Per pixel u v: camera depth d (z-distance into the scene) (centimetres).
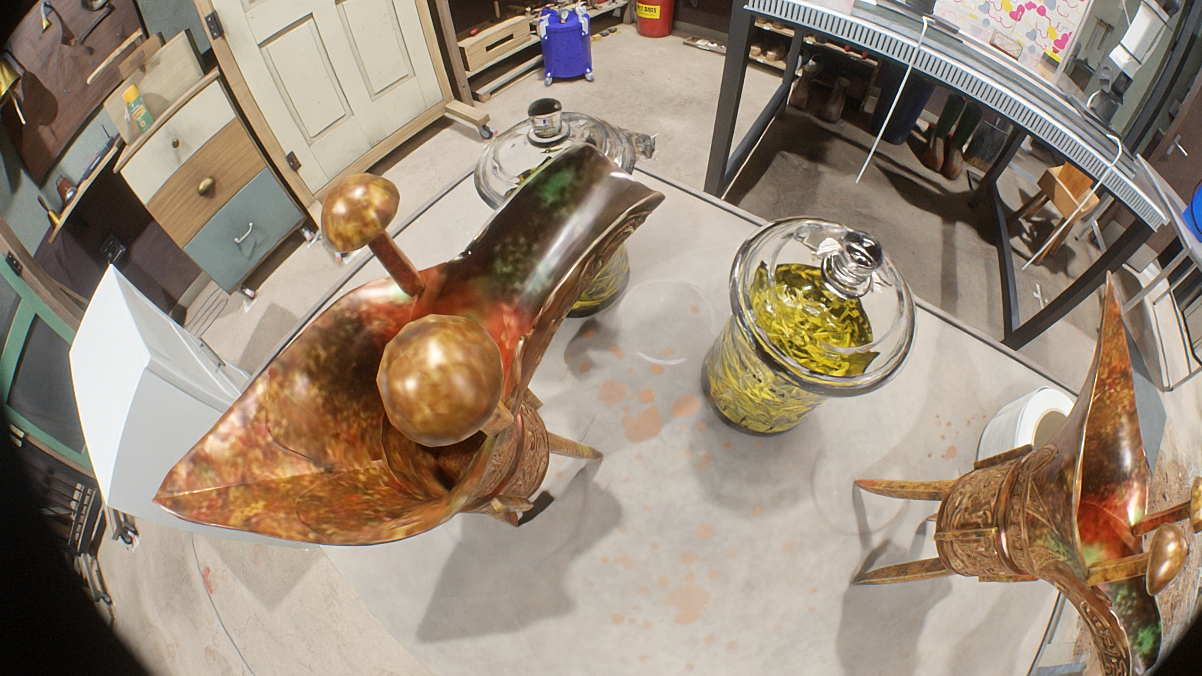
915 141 196.6
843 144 187.1
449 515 5.5
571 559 16.5
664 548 17.2
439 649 10.9
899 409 22.4
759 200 156.1
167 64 49.2
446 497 6.2
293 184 116.7
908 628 11.4
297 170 116.4
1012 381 22.5
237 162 88.1
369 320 9.0
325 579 51.5
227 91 77.6
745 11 75.9
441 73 165.0
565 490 19.4
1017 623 8.0
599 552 17.0
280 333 102.9
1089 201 104.8
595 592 15.2
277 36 84.8
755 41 232.6
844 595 14.2
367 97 134.7
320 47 104.1
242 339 97.2
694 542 17.5
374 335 9.2
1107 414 5.9
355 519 5.3
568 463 20.6
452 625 12.3
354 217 6.2
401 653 42.9
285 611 36.8
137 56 34.2
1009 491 7.6
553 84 217.1
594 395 23.6
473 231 32.4
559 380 24.2
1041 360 101.2
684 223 33.7
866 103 221.3
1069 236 150.1
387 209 6.8
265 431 5.6
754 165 171.0
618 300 28.5
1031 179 184.6
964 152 188.0
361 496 6.5
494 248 9.7
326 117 120.6
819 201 157.2
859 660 10.6
